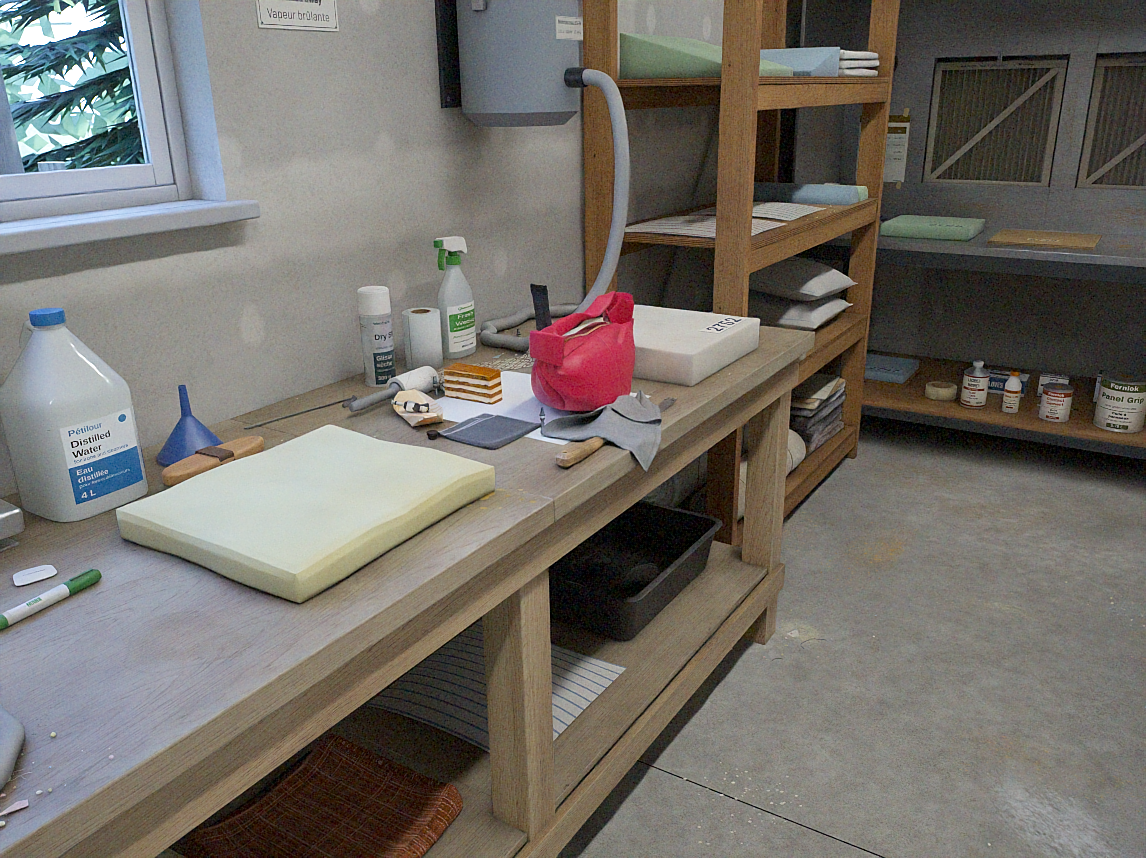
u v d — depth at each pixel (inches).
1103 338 163.20
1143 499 135.22
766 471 94.88
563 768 69.68
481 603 52.72
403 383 72.26
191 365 67.70
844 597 110.66
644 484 67.85
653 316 87.43
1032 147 152.18
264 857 61.81
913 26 154.69
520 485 57.52
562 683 78.51
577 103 83.80
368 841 62.93
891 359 170.20
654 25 114.69
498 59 79.05
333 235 76.95
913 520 129.90
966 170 157.60
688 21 121.82
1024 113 151.37
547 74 79.89
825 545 123.25
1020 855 73.32
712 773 82.63
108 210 63.22
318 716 43.04
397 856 60.63
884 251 145.56
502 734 61.98
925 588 112.34
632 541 103.21
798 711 90.63
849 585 113.30
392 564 48.15
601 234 106.82
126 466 55.32
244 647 41.12
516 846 62.80
